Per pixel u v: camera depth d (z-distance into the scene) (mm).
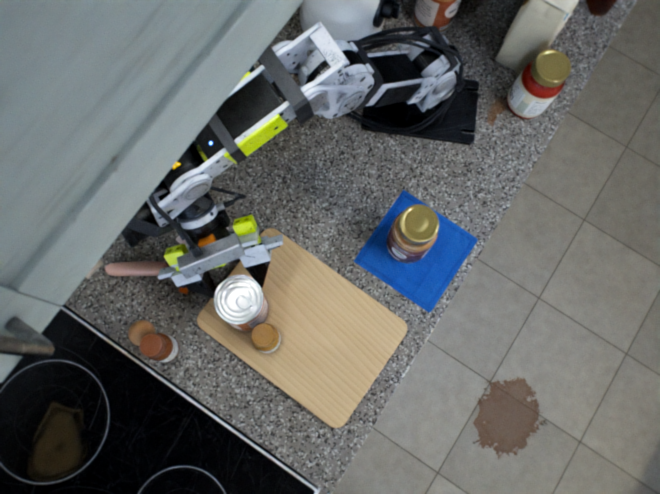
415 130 997
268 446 912
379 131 1044
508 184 1030
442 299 977
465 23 1107
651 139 2047
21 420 912
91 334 947
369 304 953
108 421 915
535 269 1921
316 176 1024
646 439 1799
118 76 323
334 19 982
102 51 299
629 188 2000
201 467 902
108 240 412
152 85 359
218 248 777
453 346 1853
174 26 343
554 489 1756
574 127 2050
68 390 925
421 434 1785
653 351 1865
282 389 917
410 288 979
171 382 956
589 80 2097
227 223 825
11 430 908
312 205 1011
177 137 414
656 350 1867
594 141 2039
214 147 695
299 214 1006
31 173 305
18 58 252
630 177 2010
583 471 1771
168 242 988
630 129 2054
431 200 1019
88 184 360
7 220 310
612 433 1800
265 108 684
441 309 972
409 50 888
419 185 1025
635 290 1913
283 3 441
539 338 1866
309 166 1028
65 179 335
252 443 920
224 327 938
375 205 1014
